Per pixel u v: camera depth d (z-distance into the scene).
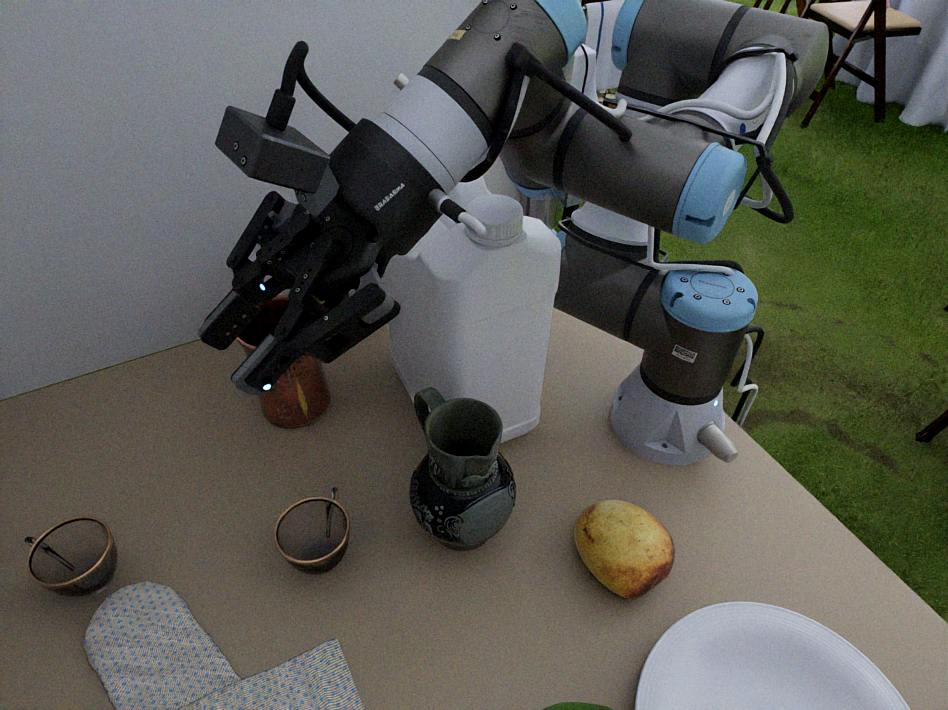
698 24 0.549
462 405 0.587
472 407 0.587
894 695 0.533
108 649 0.565
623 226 0.644
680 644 0.558
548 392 0.801
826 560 0.650
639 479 0.713
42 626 0.586
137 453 0.722
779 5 4.661
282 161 0.330
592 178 0.441
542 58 0.389
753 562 0.647
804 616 0.578
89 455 0.719
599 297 0.666
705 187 0.403
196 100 0.668
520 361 0.644
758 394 1.985
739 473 0.722
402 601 0.610
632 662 0.576
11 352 0.741
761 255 2.498
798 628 0.571
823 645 0.561
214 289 0.817
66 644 0.575
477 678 0.563
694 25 0.551
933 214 2.735
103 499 0.680
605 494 0.699
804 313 2.257
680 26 0.556
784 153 3.087
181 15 0.614
